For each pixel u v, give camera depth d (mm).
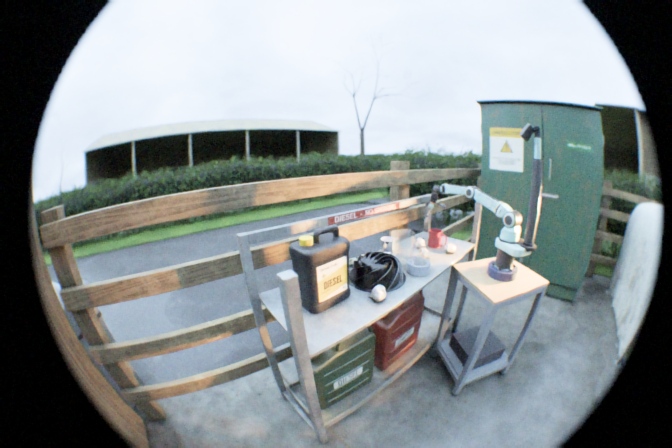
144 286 582
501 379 929
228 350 1319
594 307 1130
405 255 1197
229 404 868
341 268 781
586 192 1200
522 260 1815
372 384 1010
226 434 655
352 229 1208
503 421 623
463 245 1282
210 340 775
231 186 776
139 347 545
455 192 1224
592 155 1083
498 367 922
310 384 564
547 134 1426
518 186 1775
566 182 1363
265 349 864
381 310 747
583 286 1520
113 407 287
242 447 600
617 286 1014
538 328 1248
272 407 912
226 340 1419
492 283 888
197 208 703
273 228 825
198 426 640
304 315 727
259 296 829
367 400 899
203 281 746
